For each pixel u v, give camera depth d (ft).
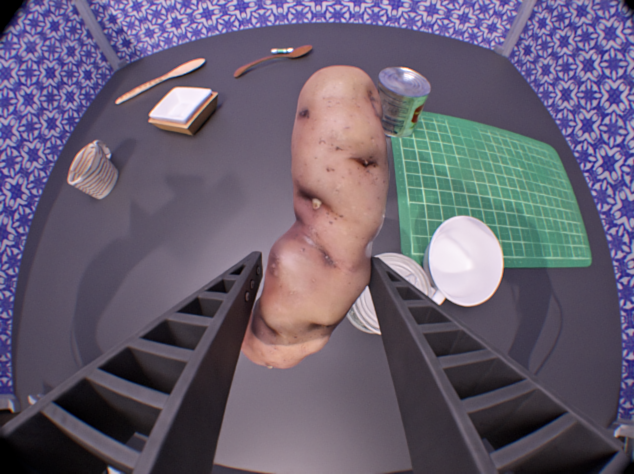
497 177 1.133
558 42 1.034
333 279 0.269
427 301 0.226
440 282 0.921
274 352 0.277
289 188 1.109
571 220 1.041
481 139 1.235
